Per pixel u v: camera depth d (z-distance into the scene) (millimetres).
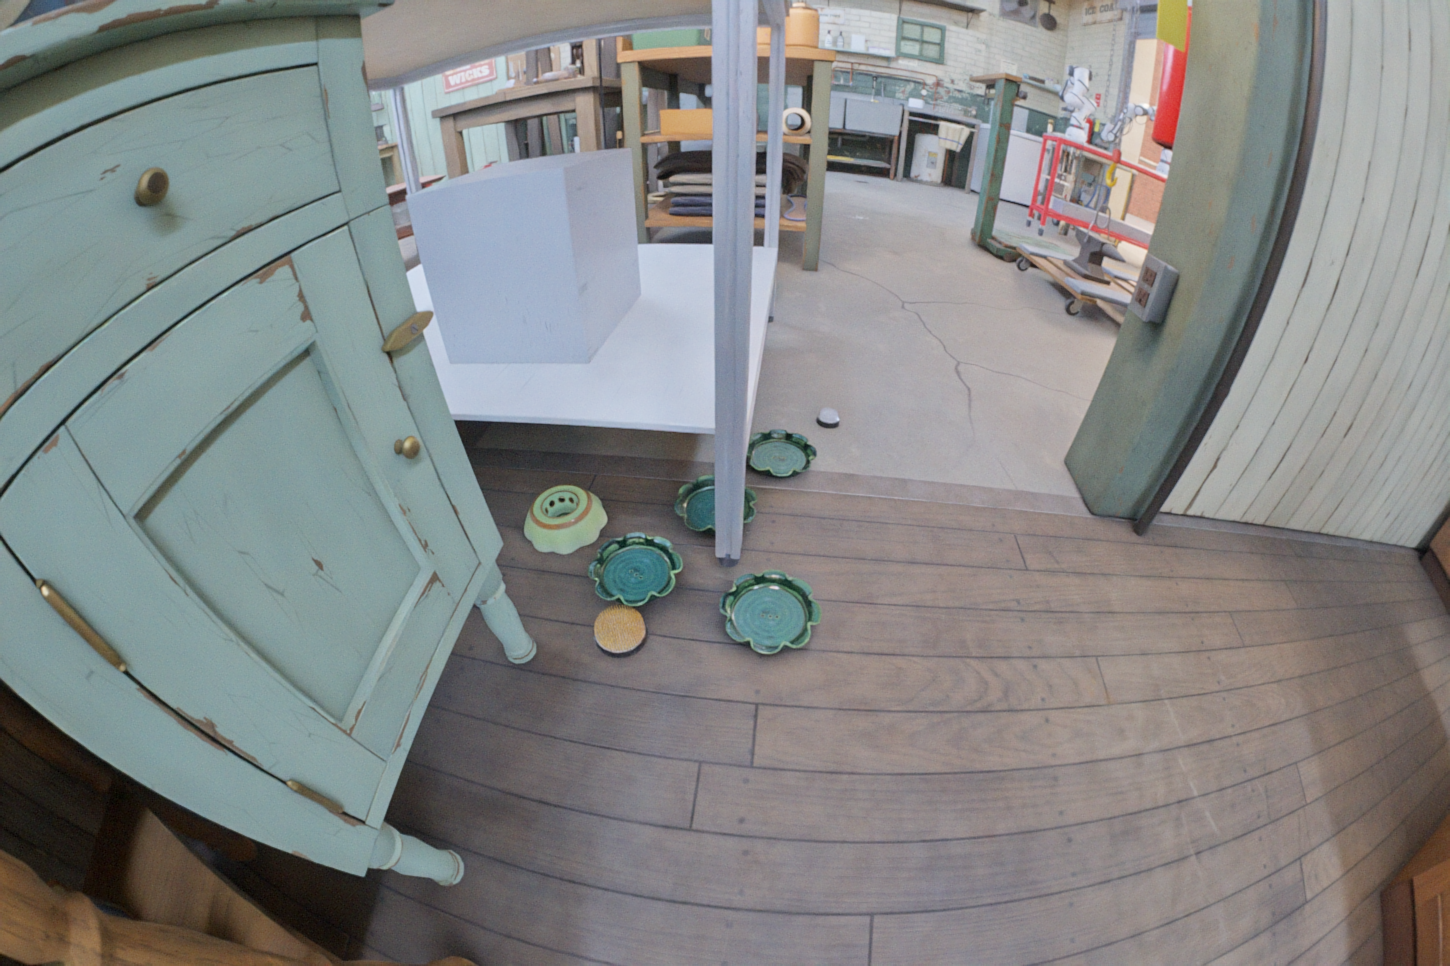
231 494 195
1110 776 478
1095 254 1670
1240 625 612
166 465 144
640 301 949
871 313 1494
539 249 628
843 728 572
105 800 208
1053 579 726
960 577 738
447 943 360
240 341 180
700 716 588
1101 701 560
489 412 663
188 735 145
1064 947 333
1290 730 437
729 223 424
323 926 333
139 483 128
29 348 56
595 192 658
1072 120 2393
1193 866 351
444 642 414
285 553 239
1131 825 422
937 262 2027
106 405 104
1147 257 568
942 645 651
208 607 173
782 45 862
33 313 53
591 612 699
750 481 900
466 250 634
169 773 126
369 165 238
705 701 603
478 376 744
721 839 477
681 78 2030
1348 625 544
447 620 420
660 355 771
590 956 373
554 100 1428
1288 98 217
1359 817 253
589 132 1510
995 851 439
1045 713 560
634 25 856
